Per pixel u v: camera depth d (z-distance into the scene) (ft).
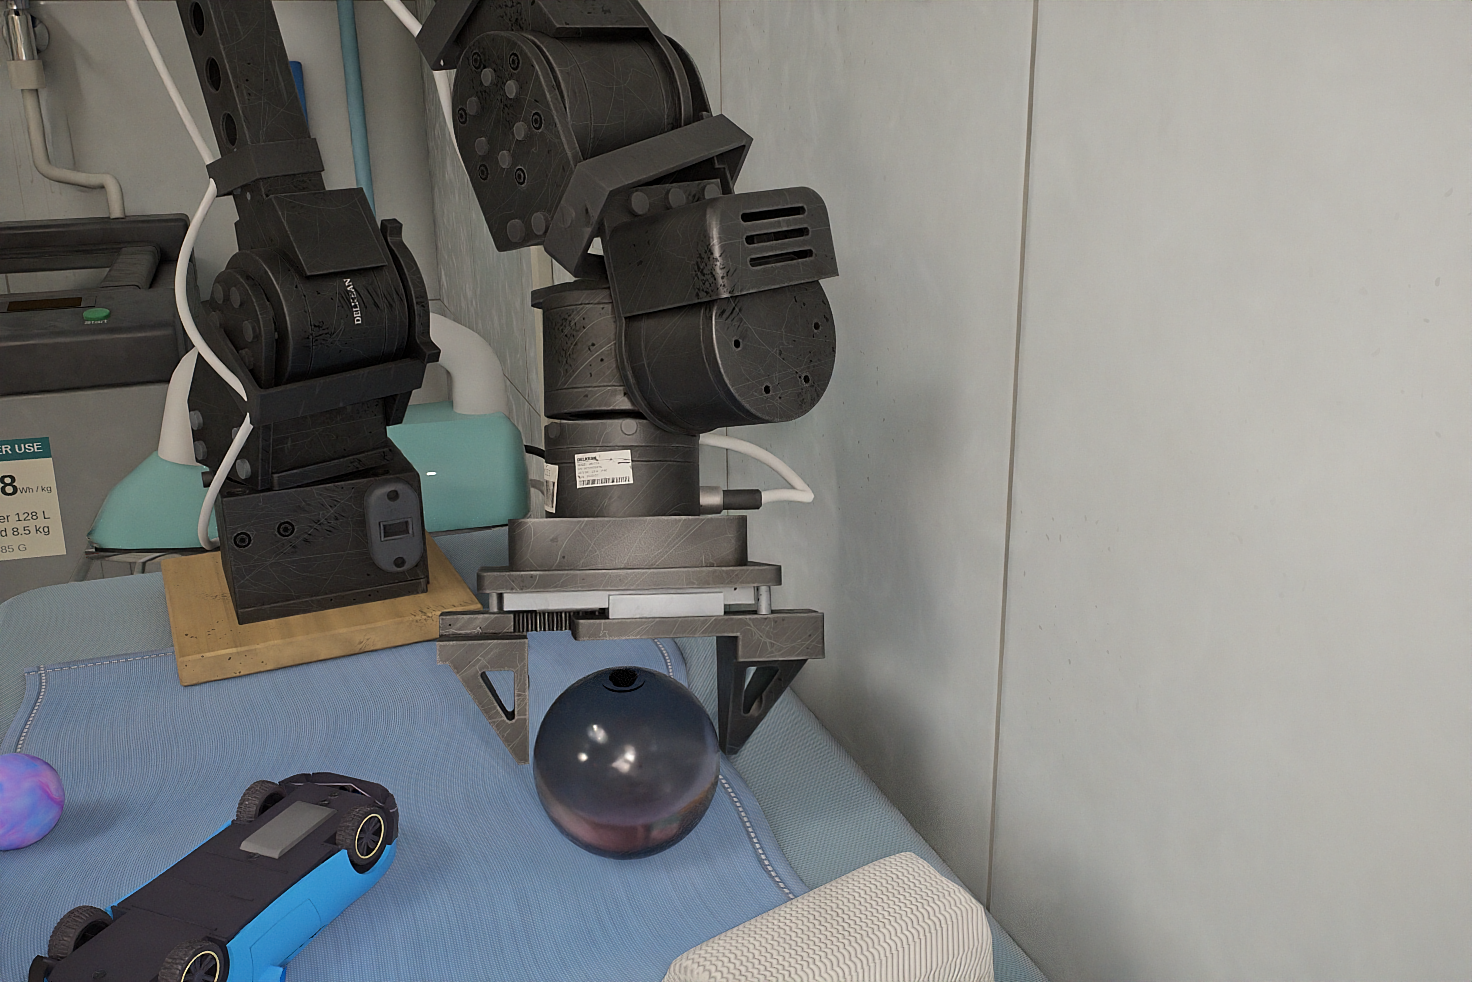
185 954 1.283
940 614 1.721
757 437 2.303
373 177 5.987
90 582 2.553
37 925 1.525
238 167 2.085
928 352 1.667
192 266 5.308
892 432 1.792
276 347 2.115
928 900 1.252
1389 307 0.975
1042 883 1.554
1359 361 1.008
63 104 5.501
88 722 1.990
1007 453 1.514
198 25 2.140
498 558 2.644
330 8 5.730
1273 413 1.102
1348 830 1.077
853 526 1.954
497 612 1.657
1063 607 1.441
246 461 2.150
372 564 2.272
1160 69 1.186
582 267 1.554
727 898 1.553
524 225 1.532
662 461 1.553
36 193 5.561
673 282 1.396
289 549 2.205
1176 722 1.275
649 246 1.410
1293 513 1.094
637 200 1.479
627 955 1.464
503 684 2.101
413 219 6.097
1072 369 1.371
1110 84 1.256
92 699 2.061
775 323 1.432
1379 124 0.964
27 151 5.506
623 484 1.535
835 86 1.834
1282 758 1.141
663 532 1.532
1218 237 1.140
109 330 3.843
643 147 1.501
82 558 2.850
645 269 1.422
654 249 1.405
